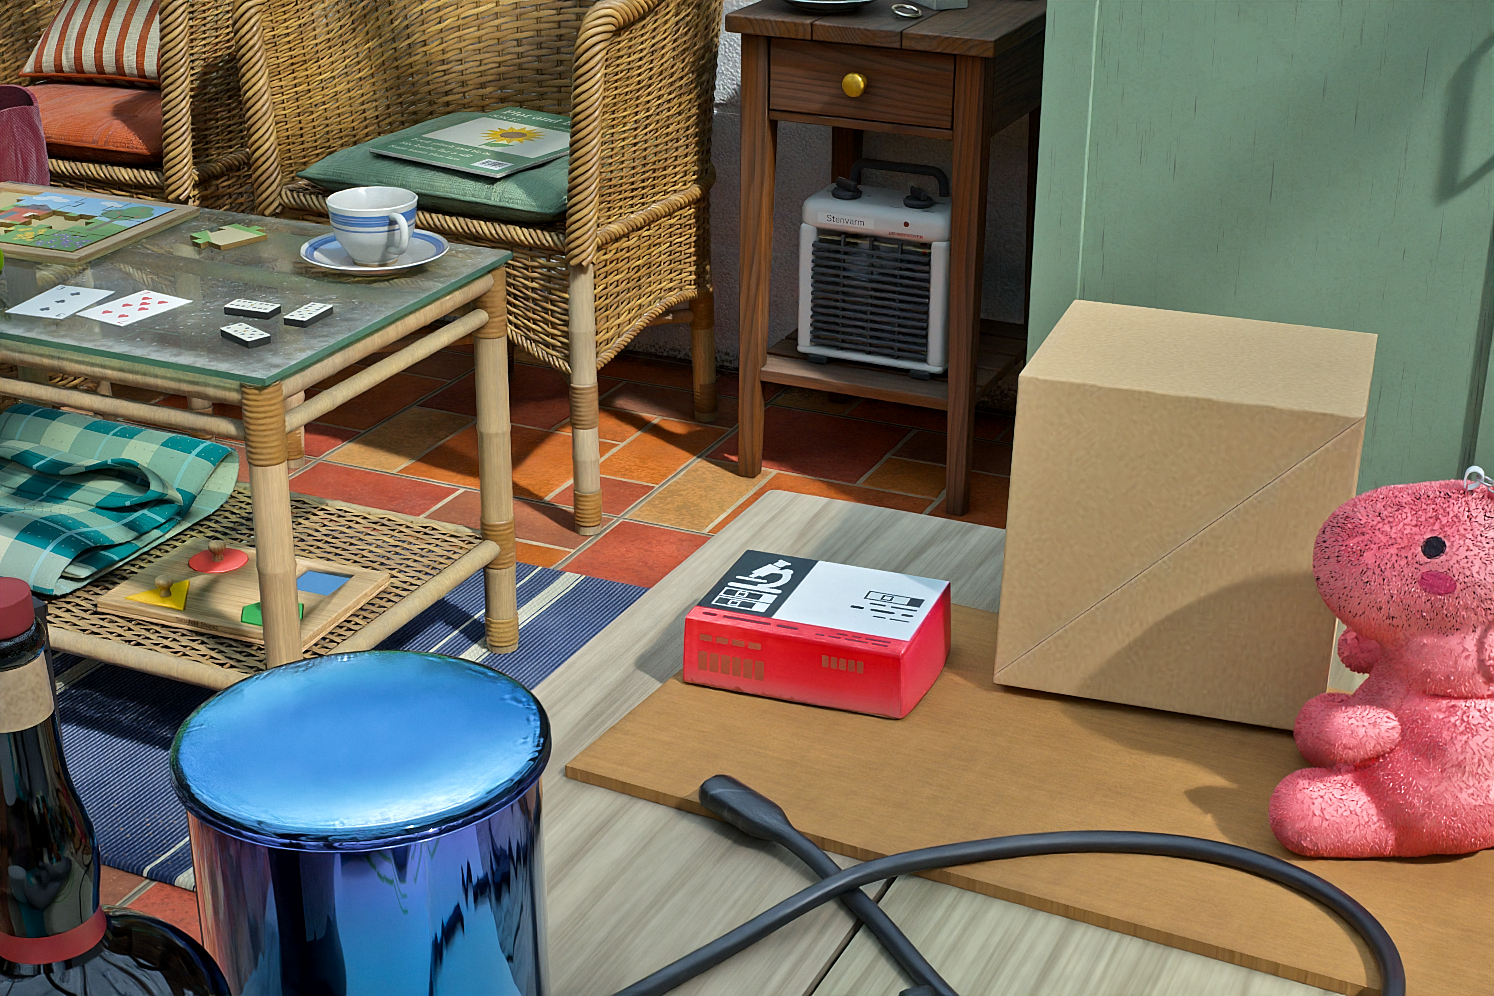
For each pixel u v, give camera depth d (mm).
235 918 473
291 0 2723
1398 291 2292
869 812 617
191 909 1922
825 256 2747
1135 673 665
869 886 590
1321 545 586
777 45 2619
